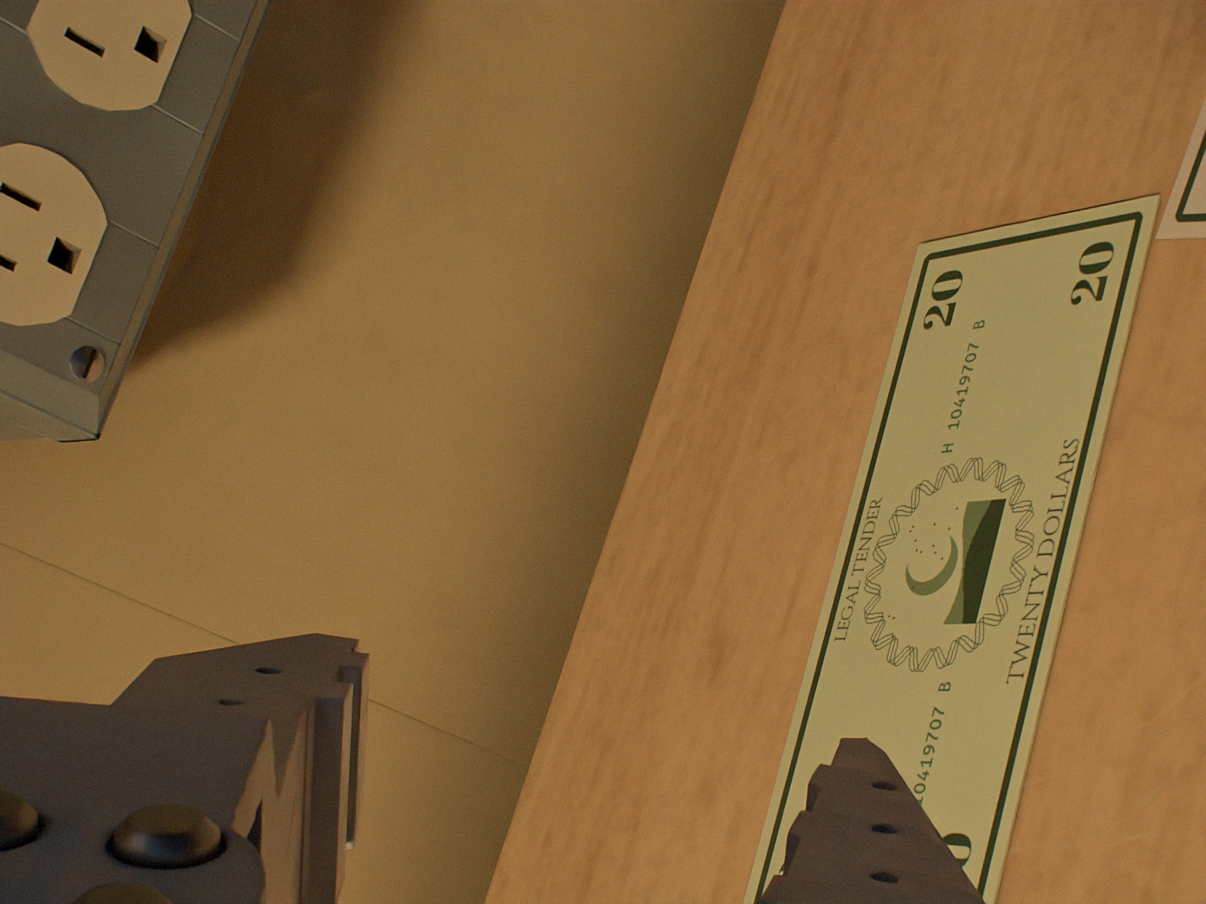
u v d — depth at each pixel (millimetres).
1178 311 435
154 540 501
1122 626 414
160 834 120
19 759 131
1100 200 464
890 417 485
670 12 589
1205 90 454
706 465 530
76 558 490
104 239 435
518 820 531
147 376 500
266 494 518
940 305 487
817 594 482
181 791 129
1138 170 459
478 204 553
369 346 534
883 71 540
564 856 512
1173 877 383
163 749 134
